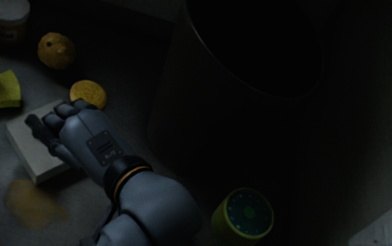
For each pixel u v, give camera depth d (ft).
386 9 2.257
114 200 1.816
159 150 2.602
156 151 2.638
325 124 2.636
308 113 2.911
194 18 2.479
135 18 3.090
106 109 2.749
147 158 2.648
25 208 2.244
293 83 2.302
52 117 1.970
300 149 2.883
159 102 2.449
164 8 3.032
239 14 2.516
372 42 2.329
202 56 1.917
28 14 2.688
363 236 1.903
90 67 2.890
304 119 2.948
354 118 2.325
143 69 3.020
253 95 1.858
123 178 1.768
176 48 2.137
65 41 2.651
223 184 2.712
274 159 2.941
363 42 2.426
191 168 2.552
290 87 2.322
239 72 2.723
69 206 2.331
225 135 2.171
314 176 2.593
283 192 2.816
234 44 2.643
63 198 2.345
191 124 2.227
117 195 1.794
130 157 1.839
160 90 2.428
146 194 1.680
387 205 1.847
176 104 2.247
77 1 3.015
